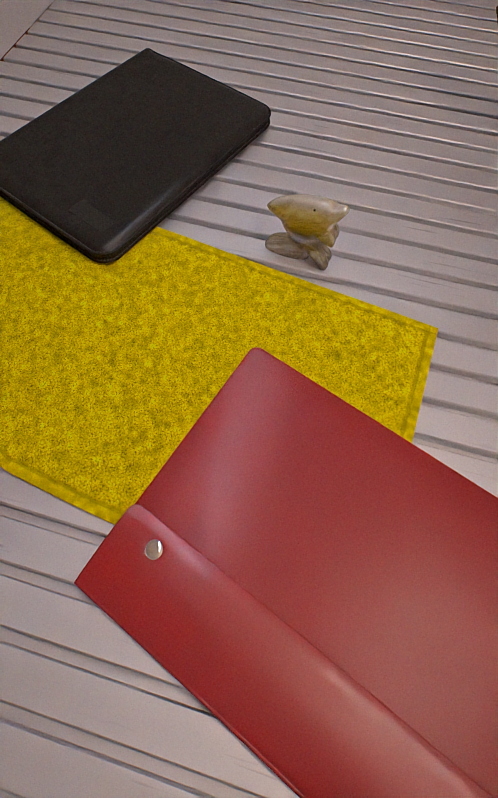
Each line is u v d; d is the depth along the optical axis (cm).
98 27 96.3
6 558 46.8
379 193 73.8
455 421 55.1
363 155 78.2
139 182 69.6
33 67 88.8
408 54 93.7
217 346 59.0
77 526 48.5
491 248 68.6
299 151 78.7
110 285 63.3
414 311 62.7
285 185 74.2
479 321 62.2
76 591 46.5
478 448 53.5
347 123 82.8
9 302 61.6
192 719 40.8
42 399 54.9
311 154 78.6
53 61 89.9
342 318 61.5
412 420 54.6
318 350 59.0
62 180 69.4
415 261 67.1
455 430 54.5
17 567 47.4
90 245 63.6
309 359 58.3
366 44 95.2
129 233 64.9
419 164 77.4
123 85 81.9
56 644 43.4
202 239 68.3
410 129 81.9
